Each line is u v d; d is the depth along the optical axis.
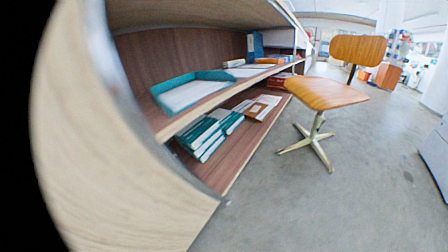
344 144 0.745
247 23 0.739
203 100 0.248
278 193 0.476
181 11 0.292
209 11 0.388
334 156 0.660
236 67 0.695
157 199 0.121
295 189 0.492
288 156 0.680
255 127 0.739
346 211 0.359
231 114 0.781
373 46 0.333
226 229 0.309
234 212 0.381
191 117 0.203
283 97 1.173
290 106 1.260
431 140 0.398
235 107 0.909
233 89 0.321
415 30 2.702
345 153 0.672
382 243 0.174
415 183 0.339
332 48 0.552
